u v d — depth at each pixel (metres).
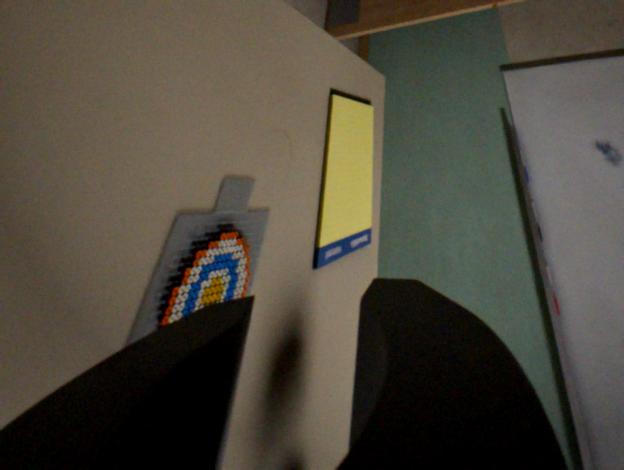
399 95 1.914
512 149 1.568
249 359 0.340
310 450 0.391
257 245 0.364
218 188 0.334
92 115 0.260
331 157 0.495
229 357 0.075
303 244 0.424
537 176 1.472
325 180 0.474
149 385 0.057
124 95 0.279
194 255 0.300
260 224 0.371
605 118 1.501
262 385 0.349
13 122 0.227
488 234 1.442
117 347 0.254
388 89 1.961
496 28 1.924
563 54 1.717
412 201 1.604
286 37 0.463
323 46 0.543
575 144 1.487
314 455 0.395
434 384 0.054
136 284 0.268
